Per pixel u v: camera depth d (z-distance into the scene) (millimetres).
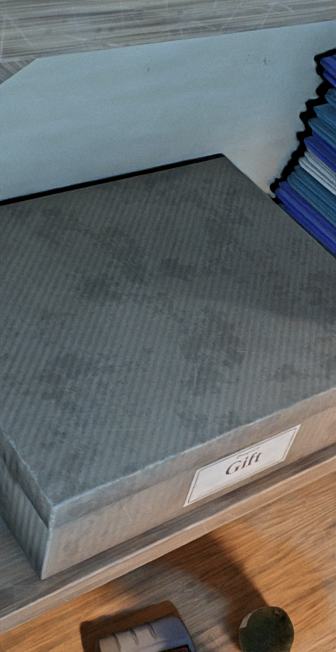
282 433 619
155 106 716
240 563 1292
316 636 1234
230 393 584
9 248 639
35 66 624
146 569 1253
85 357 580
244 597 1254
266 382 598
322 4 339
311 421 635
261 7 322
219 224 712
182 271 661
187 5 302
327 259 708
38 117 655
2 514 580
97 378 569
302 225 850
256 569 1290
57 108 660
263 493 644
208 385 585
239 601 1248
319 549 1337
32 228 660
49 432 531
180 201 723
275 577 1287
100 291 627
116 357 585
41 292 614
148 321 616
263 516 1359
